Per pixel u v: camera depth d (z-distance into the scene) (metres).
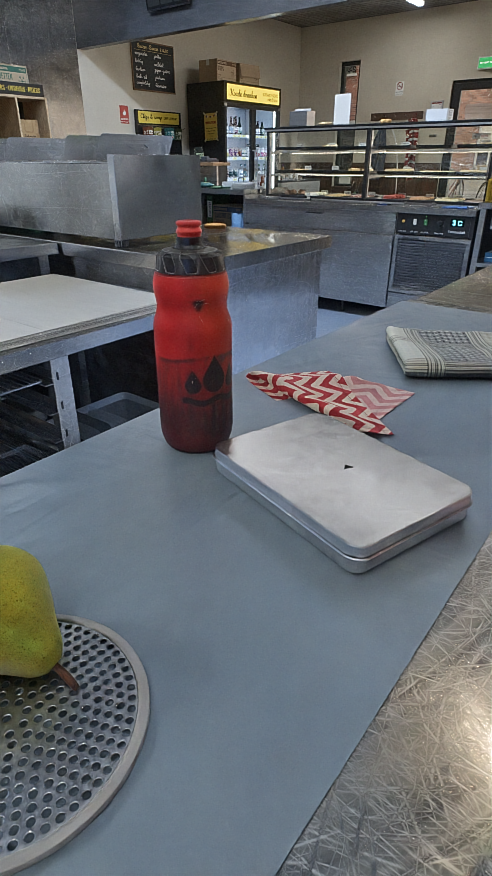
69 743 0.275
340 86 8.354
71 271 1.997
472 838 0.238
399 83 7.776
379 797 0.253
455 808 0.248
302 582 0.379
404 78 7.716
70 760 0.267
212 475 0.507
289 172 4.883
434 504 0.419
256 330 1.895
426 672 0.314
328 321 4.399
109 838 0.236
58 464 0.526
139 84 6.382
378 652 0.325
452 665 0.319
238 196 5.614
